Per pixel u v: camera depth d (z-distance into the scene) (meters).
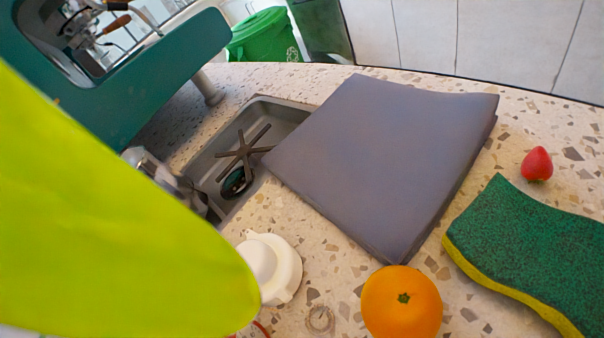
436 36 1.132
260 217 0.242
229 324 0.059
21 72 0.210
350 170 0.208
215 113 0.447
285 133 0.378
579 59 0.660
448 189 0.152
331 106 0.268
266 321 0.173
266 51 1.550
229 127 0.401
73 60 0.687
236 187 0.352
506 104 0.183
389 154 0.197
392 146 0.199
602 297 0.068
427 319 0.095
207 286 0.050
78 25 0.328
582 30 0.585
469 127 0.165
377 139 0.212
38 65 0.221
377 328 0.107
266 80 0.434
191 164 0.378
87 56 0.943
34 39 0.337
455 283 0.130
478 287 0.122
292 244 0.206
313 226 0.208
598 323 0.064
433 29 1.113
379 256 0.157
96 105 0.286
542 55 0.780
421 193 0.162
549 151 0.141
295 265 0.174
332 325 0.147
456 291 0.127
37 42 0.342
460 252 0.122
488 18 0.859
